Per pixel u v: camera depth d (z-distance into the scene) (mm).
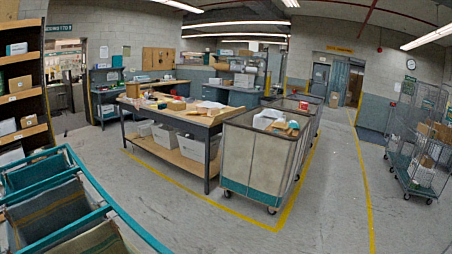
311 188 2281
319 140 3976
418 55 3554
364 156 3289
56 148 840
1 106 994
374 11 3176
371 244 1318
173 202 1873
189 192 2067
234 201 1995
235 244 1441
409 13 2411
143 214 1631
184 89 5231
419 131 1788
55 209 596
